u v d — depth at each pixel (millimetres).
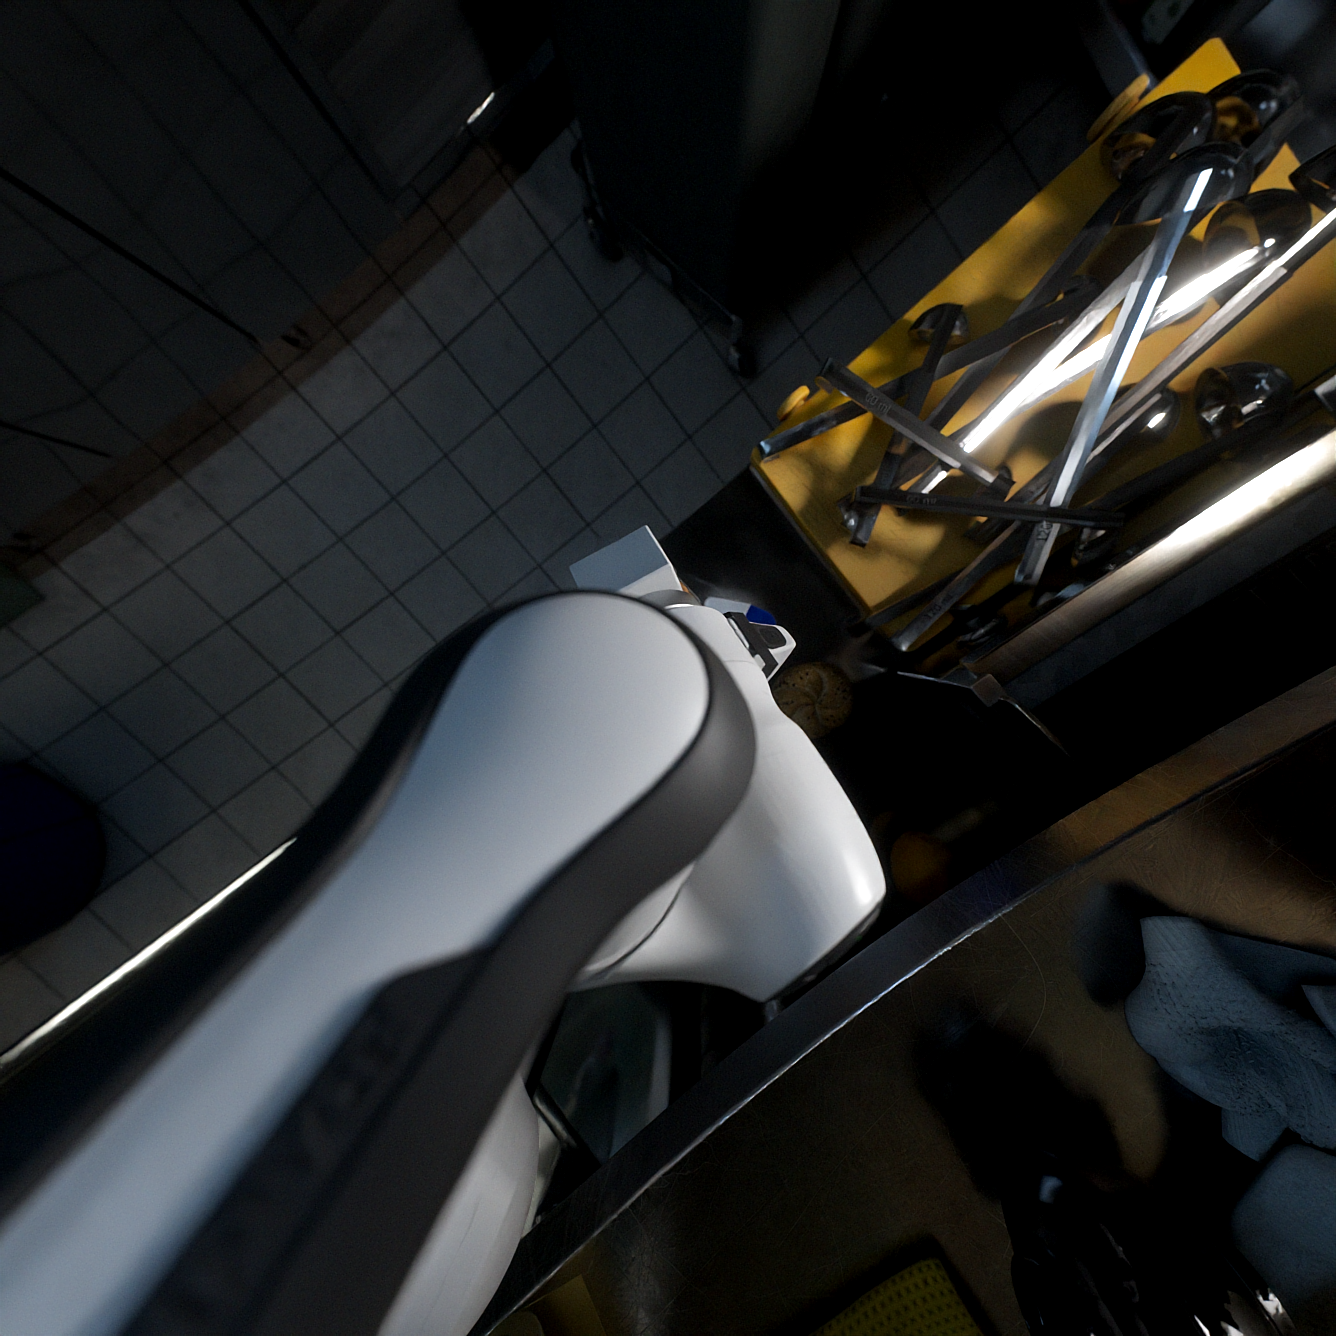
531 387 1451
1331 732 324
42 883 1470
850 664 636
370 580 1509
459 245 1429
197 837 1583
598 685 115
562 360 1443
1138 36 1143
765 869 194
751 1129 355
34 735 1567
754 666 263
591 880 100
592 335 1435
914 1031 347
